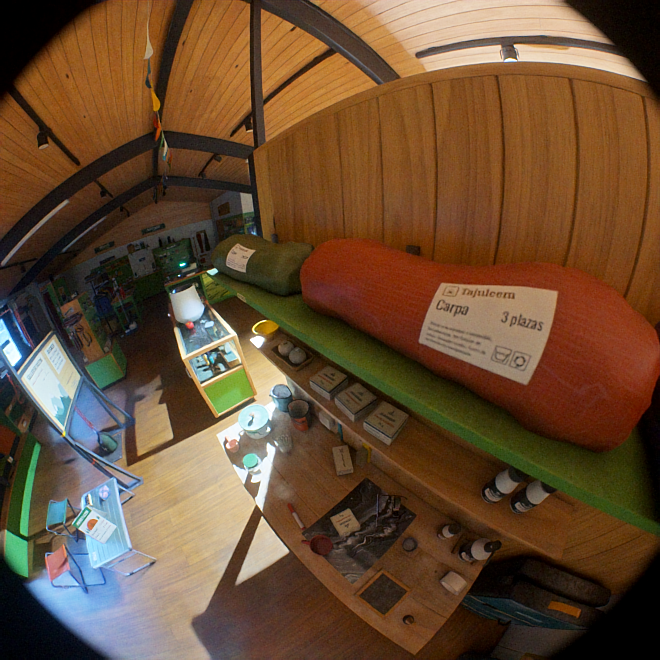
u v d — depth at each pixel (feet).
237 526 3.836
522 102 0.425
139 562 2.159
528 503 0.789
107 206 8.631
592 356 0.270
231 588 2.352
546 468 0.328
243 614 1.816
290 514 2.300
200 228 23.378
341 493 2.569
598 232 0.454
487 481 1.192
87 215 7.582
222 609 1.814
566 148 0.401
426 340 0.655
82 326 6.373
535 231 0.722
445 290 0.633
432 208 1.110
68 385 3.576
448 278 0.661
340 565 1.656
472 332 0.524
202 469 5.208
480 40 1.101
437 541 1.742
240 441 3.374
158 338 12.378
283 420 3.796
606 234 0.422
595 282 0.320
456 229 1.059
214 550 3.144
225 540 3.443
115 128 3.041
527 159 0.582
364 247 0.945
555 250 0.673
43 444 3.796
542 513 0.775
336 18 1.437
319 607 2.155
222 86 3.438
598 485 0.201
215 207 21.466
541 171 0.560
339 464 2.813
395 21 1.327
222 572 2.673
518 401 0.446
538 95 0.342
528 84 0.338
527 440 0.420
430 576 1.349
